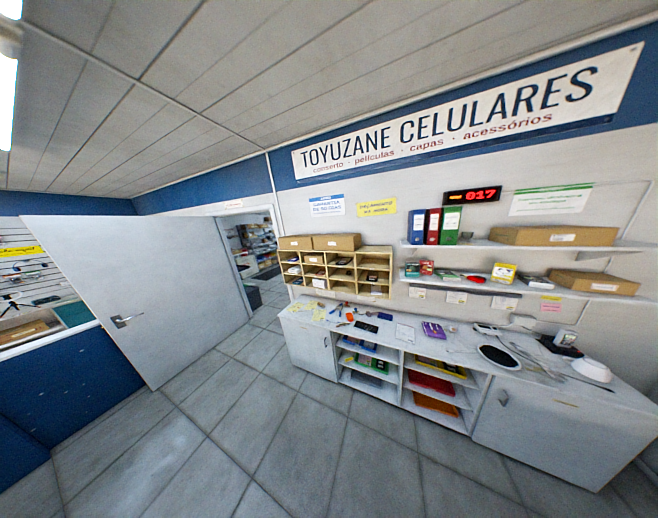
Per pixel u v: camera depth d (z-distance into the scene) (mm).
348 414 1049
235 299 1955
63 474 862
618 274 658
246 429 1004
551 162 629
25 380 895
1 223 1592
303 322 1090
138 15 390
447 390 925
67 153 1009
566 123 582
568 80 550
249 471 831
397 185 876
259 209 1352
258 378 1334
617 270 655
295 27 434
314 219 1172
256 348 1661
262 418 1056
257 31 437
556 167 628
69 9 372
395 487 754
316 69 557
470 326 944
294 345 1255
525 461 759
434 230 701
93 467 881
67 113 684
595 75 527
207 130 863
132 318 1164
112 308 1079
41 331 1662
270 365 1450
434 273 888
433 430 945
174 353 1398
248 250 4248
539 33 487
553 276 700
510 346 788
